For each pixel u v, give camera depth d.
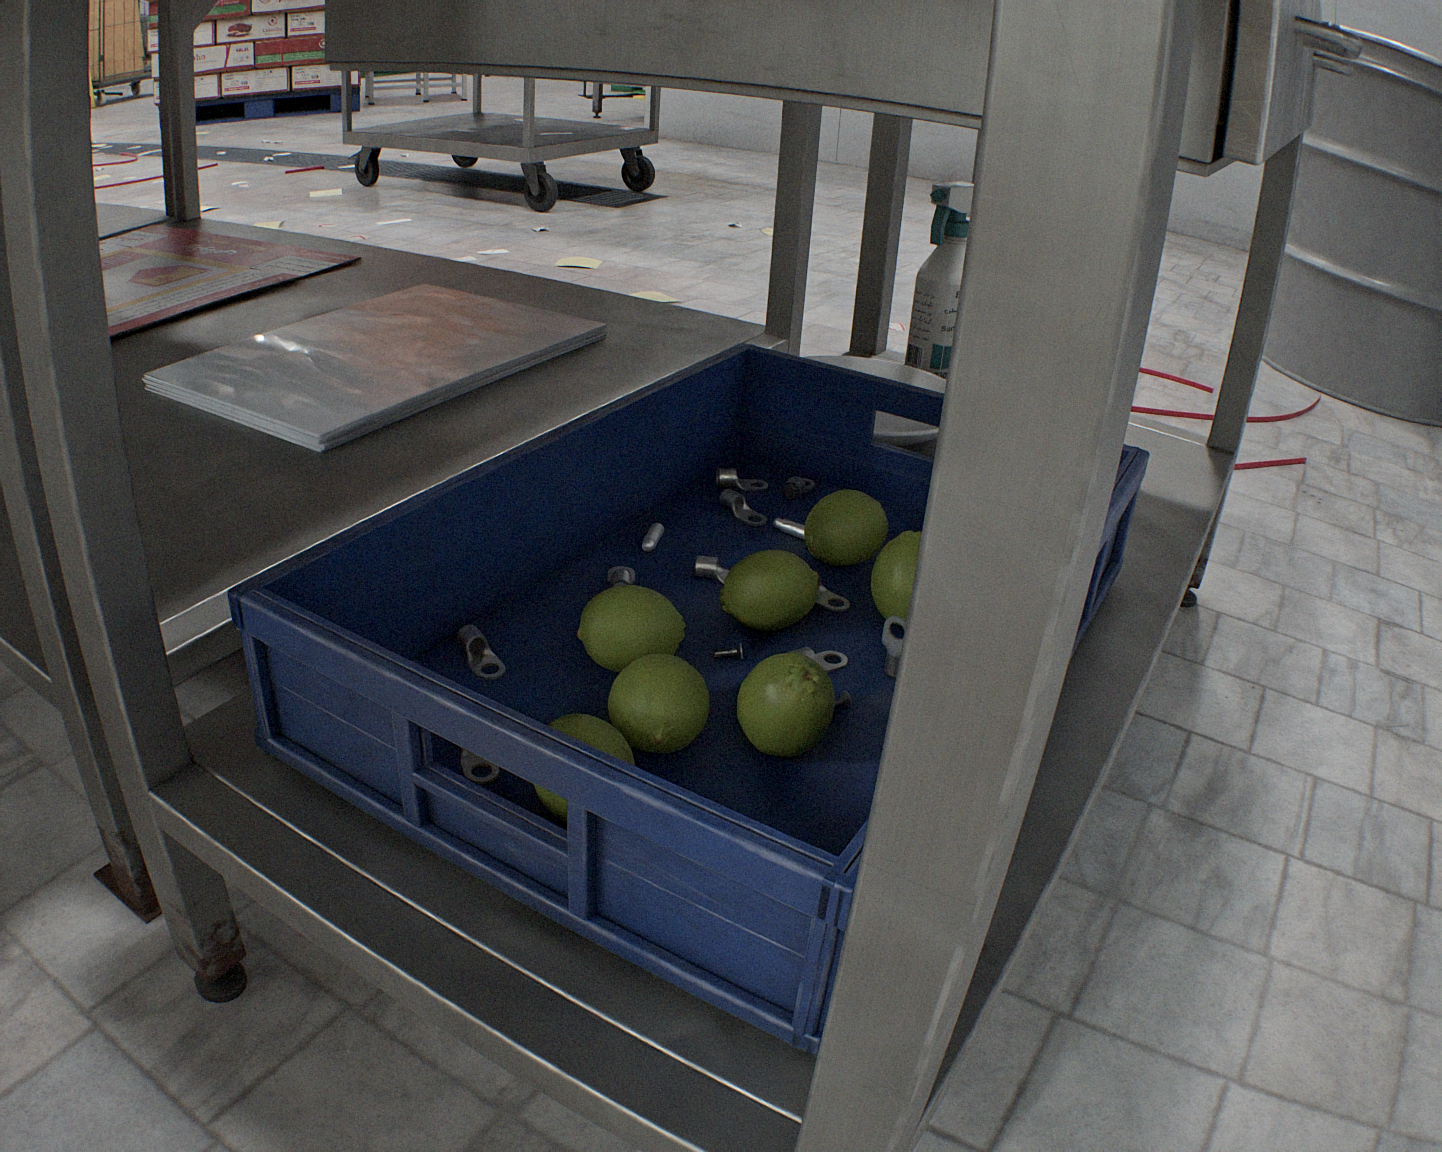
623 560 0.899
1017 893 0.608
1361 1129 0.662
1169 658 1.245
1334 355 2.200
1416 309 2.033
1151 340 2.459
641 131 3.543
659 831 0.486
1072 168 0.218
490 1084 0.720
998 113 0.221
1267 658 1.254
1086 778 0.701
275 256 1.804
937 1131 0.699
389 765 0.607
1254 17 0.343
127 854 0.781
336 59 0.584
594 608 0.735
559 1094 0.501
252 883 0.597
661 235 3.036
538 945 0.561
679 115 4.851
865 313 1.437
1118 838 0.970
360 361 1.280
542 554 0.858
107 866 0.855
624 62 0.490
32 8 0.407
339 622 0.685
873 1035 0.362
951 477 0.264
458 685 0.547
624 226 3.123
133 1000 0.743
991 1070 0.745
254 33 5.394
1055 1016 0.789
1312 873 0.923
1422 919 0.858
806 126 1.348
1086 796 0.685
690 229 3.128
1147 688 1.188
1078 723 0.754
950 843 0.310
